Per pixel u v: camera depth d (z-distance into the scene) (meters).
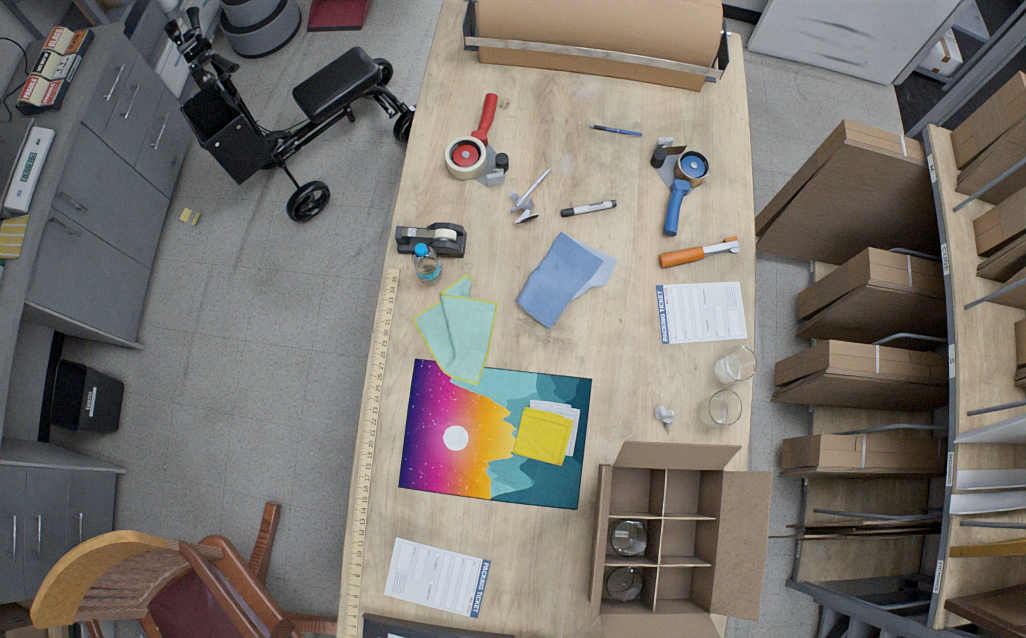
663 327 1.376
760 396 2.241
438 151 1.475
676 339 1.370
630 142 1.486
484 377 1.347
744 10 2.581
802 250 2.194
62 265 1.637
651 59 1.405
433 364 1.354
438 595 1.236
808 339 2.294
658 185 1.459
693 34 1.326
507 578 1.248
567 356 1.361
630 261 1.413
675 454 1.089
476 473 1.300
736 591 1.040
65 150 1.516
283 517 2.120
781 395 2.035
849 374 1.715
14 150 1.420
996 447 1.206
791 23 2.345
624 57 1.415
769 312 2.318
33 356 2.028
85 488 1.814
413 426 1.321
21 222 1.433
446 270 1.404
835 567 1.986
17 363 1.915
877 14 2.116
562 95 1.516
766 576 2.078
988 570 1.129
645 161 1.474
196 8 1.486
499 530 1.272
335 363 2.259
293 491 2.145
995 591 1.096
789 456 2.023
